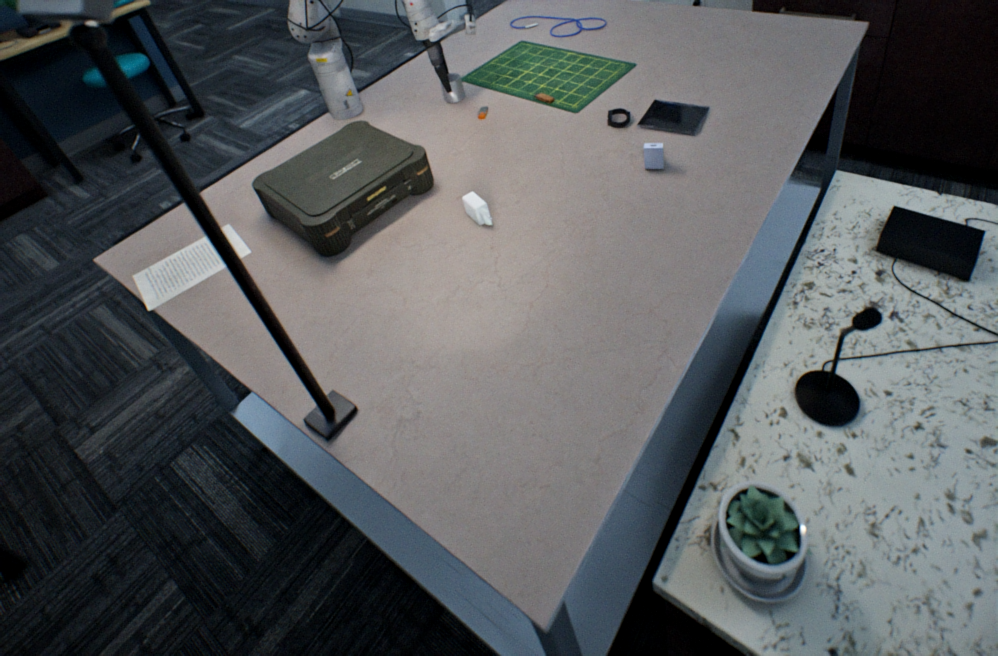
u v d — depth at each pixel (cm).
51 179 341.2
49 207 315.5
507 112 156.6
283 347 77.6
